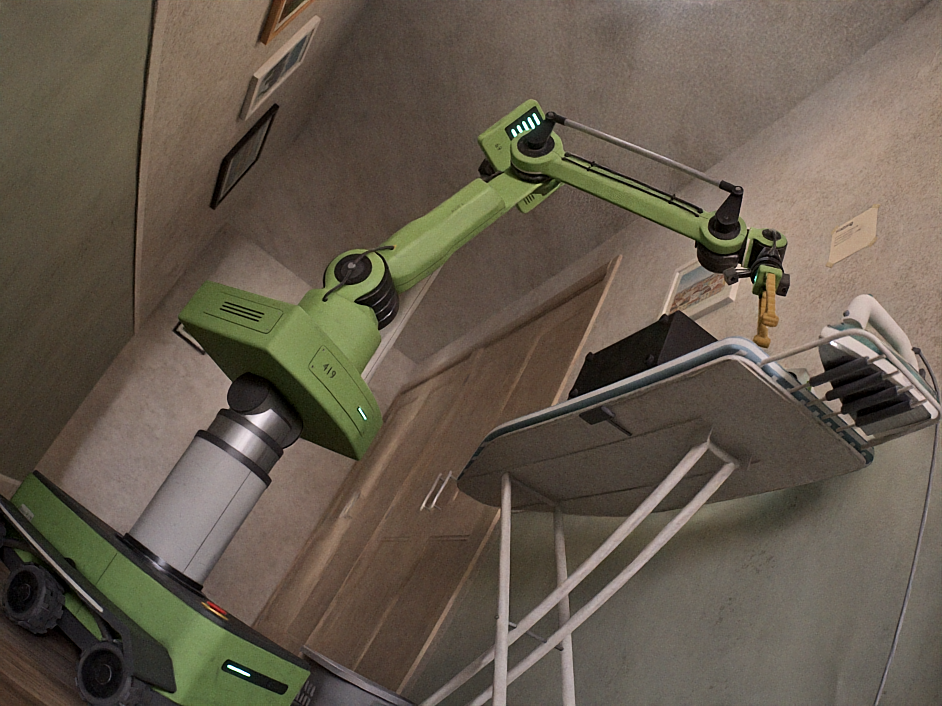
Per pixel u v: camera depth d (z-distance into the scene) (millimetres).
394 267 1431
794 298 1533
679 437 1092
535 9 2433
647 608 1231
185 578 1034
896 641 632
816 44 1972
